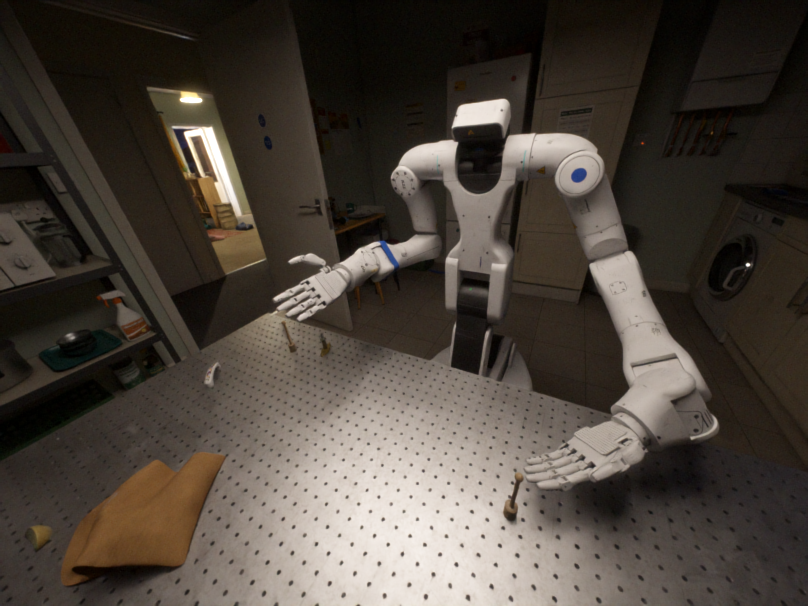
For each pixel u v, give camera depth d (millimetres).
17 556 438
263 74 1586
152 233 2901
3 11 1145
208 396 715
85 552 378
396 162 3242
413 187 837
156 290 1769
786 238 1467
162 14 1555
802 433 1232
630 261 644
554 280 2450
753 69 1644
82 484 533
